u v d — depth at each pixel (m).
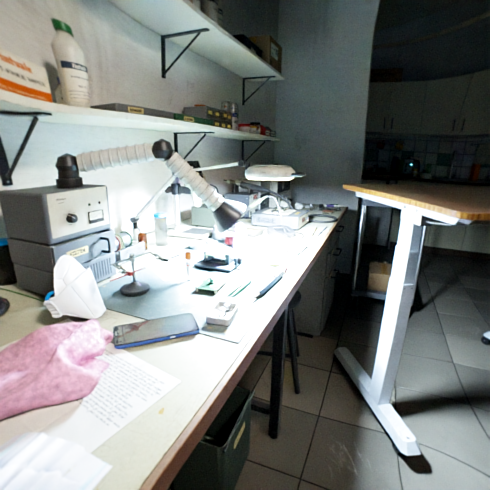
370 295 2.273
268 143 2.692
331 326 2.144
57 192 0.662
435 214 0.958
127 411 0.407
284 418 1.378
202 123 1.306
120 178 1.198
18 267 0.733
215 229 1.230
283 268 0.913
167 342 0.568
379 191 1.204
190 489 1.000
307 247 1.164
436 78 3.716
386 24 3.675
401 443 1.136
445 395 1.496
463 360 1.764
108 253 0.785
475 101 3.395
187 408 0.419
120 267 0.688
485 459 1.223
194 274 0.885
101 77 1.035
